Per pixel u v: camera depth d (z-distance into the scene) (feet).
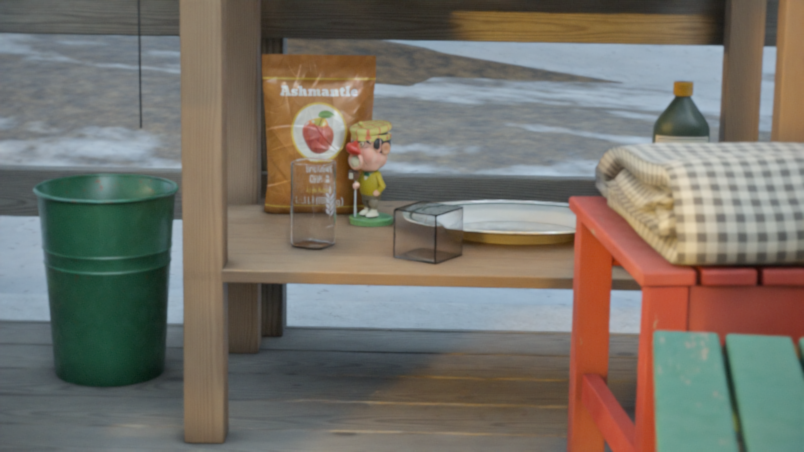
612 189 7.350
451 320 10.989
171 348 10.239
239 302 10.087
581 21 9.990
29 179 10.271
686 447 4.397
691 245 6.245
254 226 9.392
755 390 4.874
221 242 8.397
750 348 5.287
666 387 4.888
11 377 9.637
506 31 10.013
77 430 8.783
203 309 8.468
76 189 9.866
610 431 7.061
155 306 9.527
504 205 9.612
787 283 6.301
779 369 5.077
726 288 6.313
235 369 9.847
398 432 8.845
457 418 9.061
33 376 9.661
